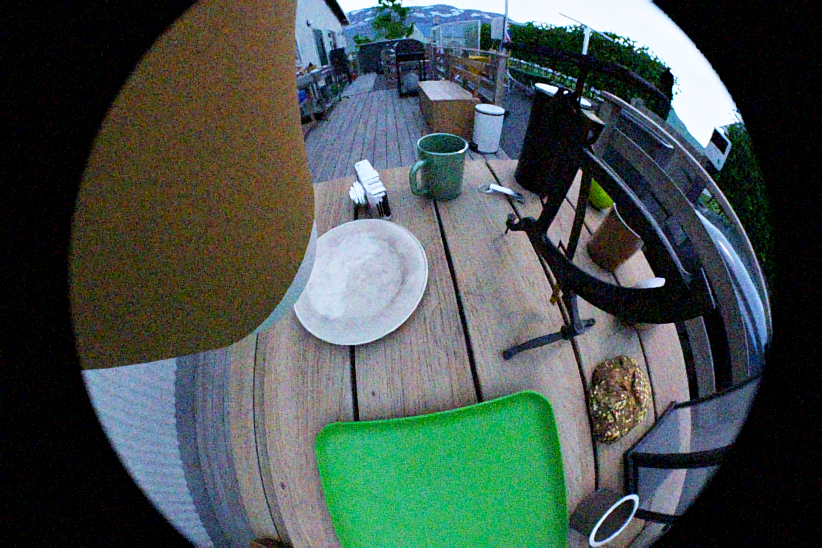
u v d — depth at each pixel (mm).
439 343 244
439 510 137
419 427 189
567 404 190
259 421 412
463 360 232
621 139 581
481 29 4020
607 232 243
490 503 136
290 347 245
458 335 247
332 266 300
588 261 288
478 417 192
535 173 338
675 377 161
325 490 138
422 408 206
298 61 2260
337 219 358
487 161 434
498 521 120
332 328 241
